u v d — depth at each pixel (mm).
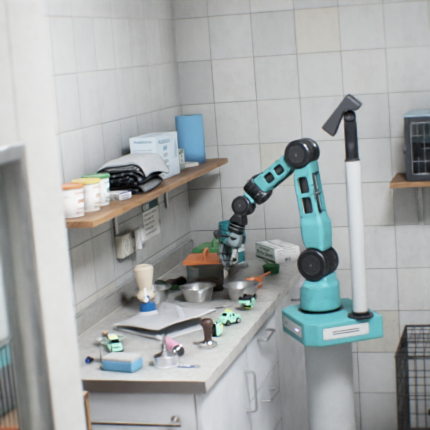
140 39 4447
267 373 3936
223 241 3866
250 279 4255
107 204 3534
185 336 3571
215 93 4928
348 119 3512
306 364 3804
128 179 3727
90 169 3871
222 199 5006
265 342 3918
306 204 3713
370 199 4824
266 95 4867
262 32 4822
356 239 3574
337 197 4862
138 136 4167
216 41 4884
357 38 4715
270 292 4120
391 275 4858
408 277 4838
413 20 4637
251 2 4811
